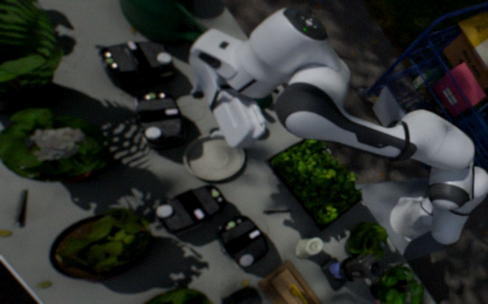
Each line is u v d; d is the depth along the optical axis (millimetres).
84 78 804
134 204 789
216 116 600
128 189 790
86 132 650
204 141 913
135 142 825
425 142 659
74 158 610
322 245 921
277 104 506
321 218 937
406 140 617
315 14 2057
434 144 677
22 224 676
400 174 2077
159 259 786
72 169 641
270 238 941
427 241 1411
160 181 831
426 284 1950
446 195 768
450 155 704
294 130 516
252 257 826
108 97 820
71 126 643
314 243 913
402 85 2319
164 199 825
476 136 1664
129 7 825
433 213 1112
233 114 588
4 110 681
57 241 640
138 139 830
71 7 830
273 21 499
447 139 693
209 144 918
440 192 772
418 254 1365
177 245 813
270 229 948
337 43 2091
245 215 850
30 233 679
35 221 688
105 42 850
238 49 532
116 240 610
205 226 859
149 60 824
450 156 705
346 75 602
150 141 791
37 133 562
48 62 652
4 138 573
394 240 1317
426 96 2429
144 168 820
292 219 992
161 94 813
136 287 748
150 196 811
